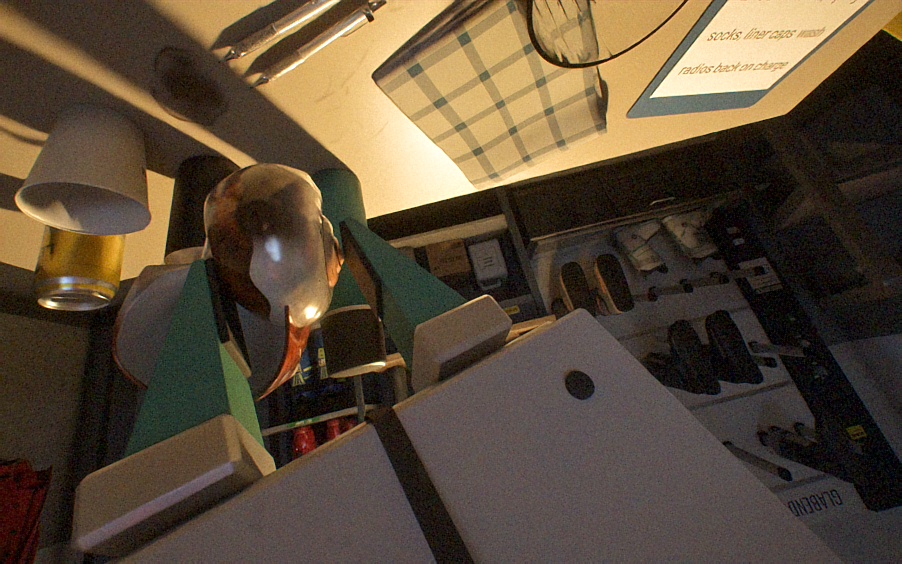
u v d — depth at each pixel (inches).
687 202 74.47
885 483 62.53
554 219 74.93
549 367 3.08
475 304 3.61
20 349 72.44
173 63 11.18
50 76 10.72
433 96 14.38
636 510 2.39
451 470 2.45
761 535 2.35
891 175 48.79
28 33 9.62
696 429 2.82
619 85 16.66
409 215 80.23
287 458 73.92
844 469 52.43
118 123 11.99
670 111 19.22
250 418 3.41
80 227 12.13
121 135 11.88
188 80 11.76
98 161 10.87
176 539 2.07
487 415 2.74
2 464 64.57
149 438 2.64
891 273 40.49
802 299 81.98
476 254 80.24
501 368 3.03
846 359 76.75
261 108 13.39
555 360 3.13
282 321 4.24
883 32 49.09
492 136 17.35
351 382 80.68
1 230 16.08
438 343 3.25
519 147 18.08
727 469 2.63
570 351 3.21
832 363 70.22
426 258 80.78
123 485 2.30
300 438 62.83
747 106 20.47
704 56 15.97
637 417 2.84
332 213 16.21
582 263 82.14
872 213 69.05
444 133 16.64
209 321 3.42
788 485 64.13
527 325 62.31
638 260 73.88
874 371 74.71
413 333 3.57
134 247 19.56
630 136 20.74
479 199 80.87
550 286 80.51
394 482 2.37
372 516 2.23
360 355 13.96
